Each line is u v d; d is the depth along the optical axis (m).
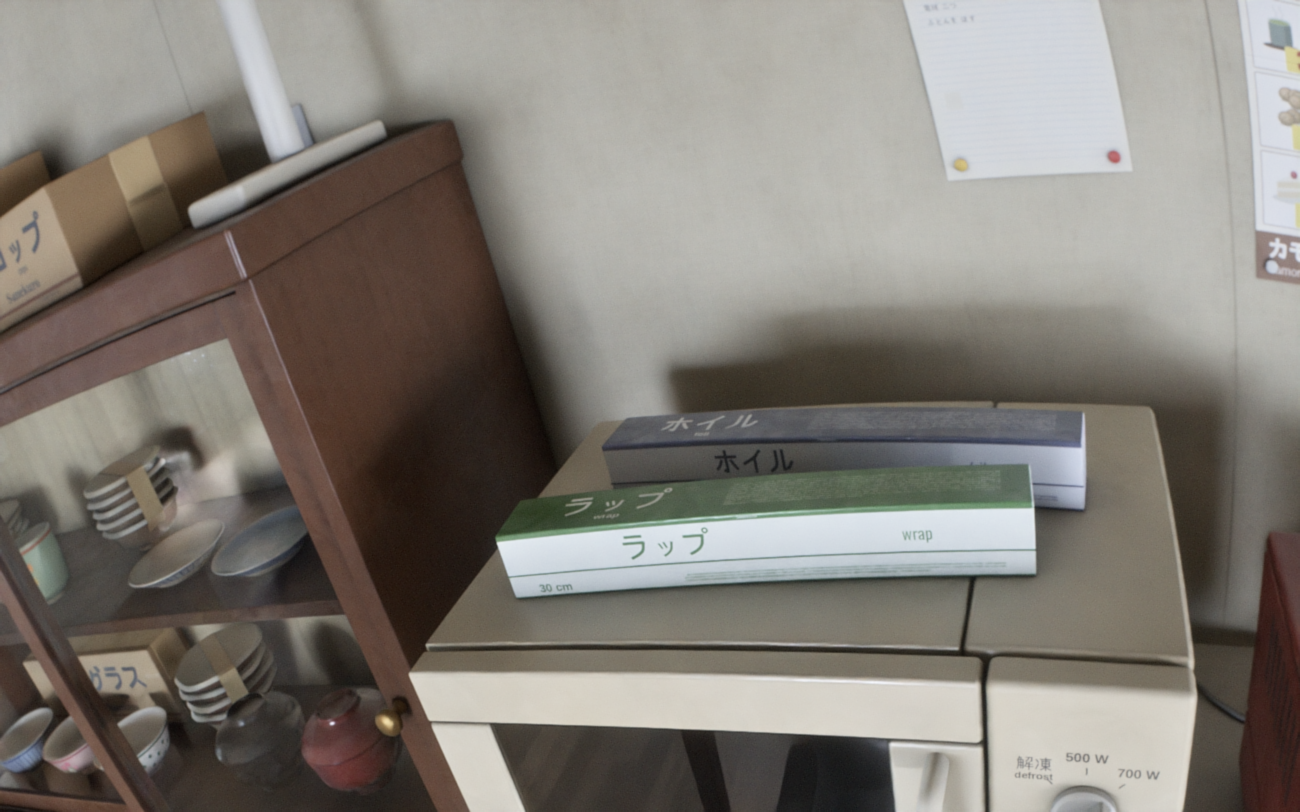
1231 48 0.491
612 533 0.576
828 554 0.546
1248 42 0.480
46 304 0.697
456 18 0.676
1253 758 0.635
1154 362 0.699
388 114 0.758
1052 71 0.567
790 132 0.679
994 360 0.755
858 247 0.730
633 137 0.721
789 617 0.542
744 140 0.696
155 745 1.230
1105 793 0.486
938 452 0.566
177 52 0.743
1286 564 0.542
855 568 0.547
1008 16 0.549
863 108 0.645
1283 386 0.660
